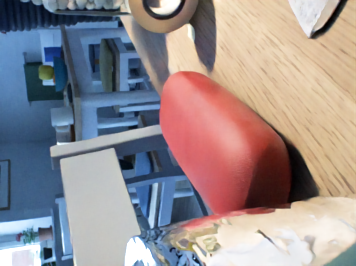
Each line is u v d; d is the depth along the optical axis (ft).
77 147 2.106
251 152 0.713
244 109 0.829
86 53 14.112
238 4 0.908
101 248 1.593
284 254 0.376
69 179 1.937
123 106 8.879
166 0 1.400
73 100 6.328
